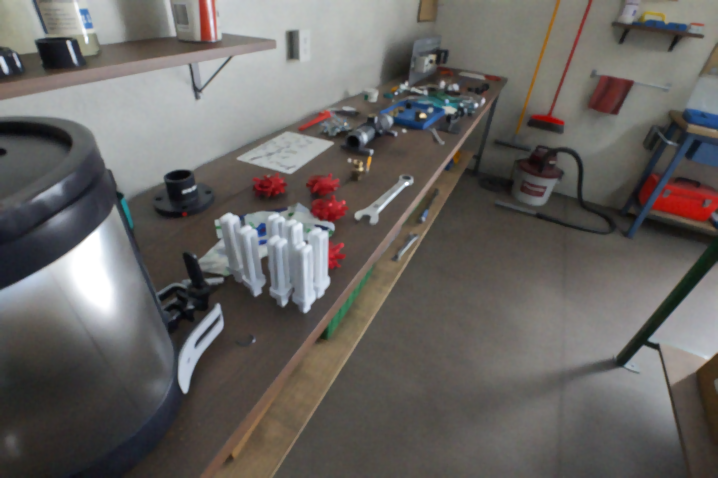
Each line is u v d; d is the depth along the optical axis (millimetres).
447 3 2626
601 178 2757
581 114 2599
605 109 2435
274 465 968
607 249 2340
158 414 406
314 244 598
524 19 2460
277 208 915
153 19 817
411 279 1963
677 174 2502
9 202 218
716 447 1079
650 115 2403
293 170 1097
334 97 1717
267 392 513
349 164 1162
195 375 520
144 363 372
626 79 2306
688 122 2030
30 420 282
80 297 279
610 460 1229
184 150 1027
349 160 1175
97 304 297
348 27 1619
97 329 302
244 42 846
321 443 1223
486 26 2589
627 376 1528
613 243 2405
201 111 1037
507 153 3000
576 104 2581
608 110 2428
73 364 289
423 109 1743
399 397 1389
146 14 798
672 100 2304
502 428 1309
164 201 867
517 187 2775
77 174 258
